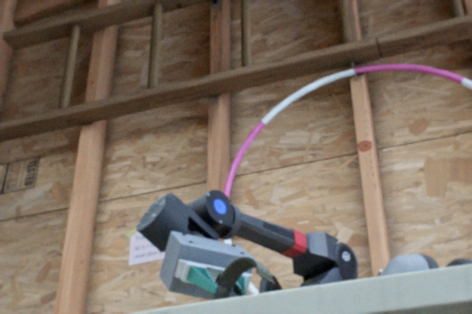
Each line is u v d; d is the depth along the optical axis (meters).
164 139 2.265
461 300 0.649
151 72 2.237
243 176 2.097
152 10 2.418
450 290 0.656
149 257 2.048
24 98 2.565
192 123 2.264
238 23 2.434
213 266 0.972
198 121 2.260
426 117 2.011
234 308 0.712
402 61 2.138
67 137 2.399
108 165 2.279
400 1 2.263
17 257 2.197
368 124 1.948
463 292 0.652
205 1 2.388
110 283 2.045
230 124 2.209
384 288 0.676
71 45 2.417
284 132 2.134
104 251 2.109
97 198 2.210
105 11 2.424
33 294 2.107
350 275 1.262
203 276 0.920
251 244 1.970
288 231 1.233
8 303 2.118
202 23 2.488
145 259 2.049
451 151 1.932
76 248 2.039
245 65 2.132
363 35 2.237
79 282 2.021
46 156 2.383
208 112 2.147
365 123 1.953
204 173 2.146
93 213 2.169
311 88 2.055
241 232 1.187
